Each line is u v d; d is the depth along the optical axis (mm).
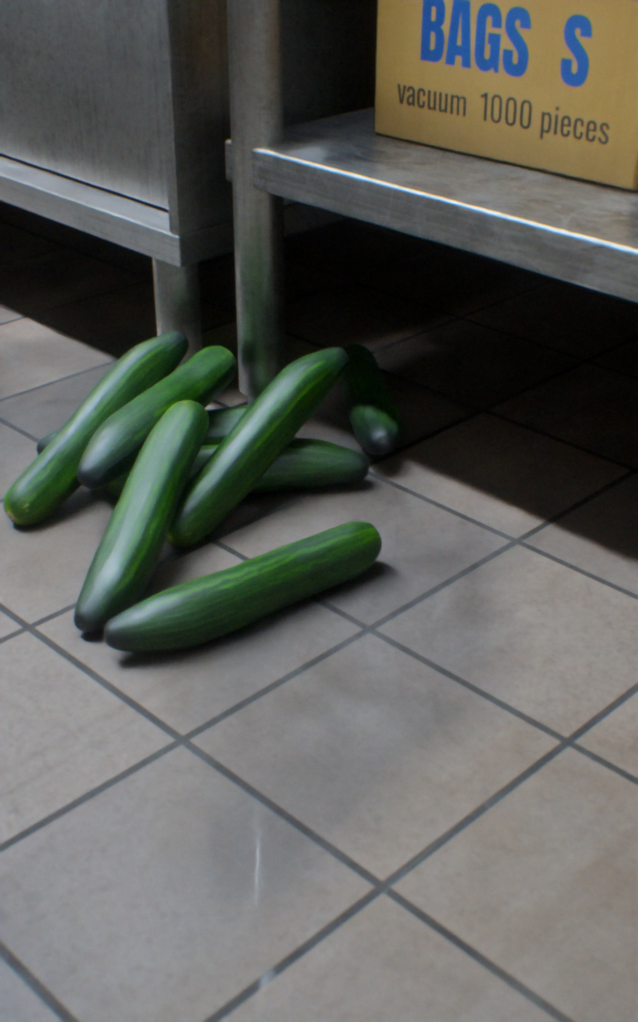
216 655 755
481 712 710
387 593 814
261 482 910
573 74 789
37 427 1021
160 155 983
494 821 635
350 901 590
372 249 1414
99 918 580
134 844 621
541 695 723
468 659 753
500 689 728
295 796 650
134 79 972
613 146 790
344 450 921
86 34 994
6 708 711
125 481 896
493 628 781
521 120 828
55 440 893
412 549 861
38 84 1066
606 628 781
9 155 1140
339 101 1021
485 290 1302
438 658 754
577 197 784
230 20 853
